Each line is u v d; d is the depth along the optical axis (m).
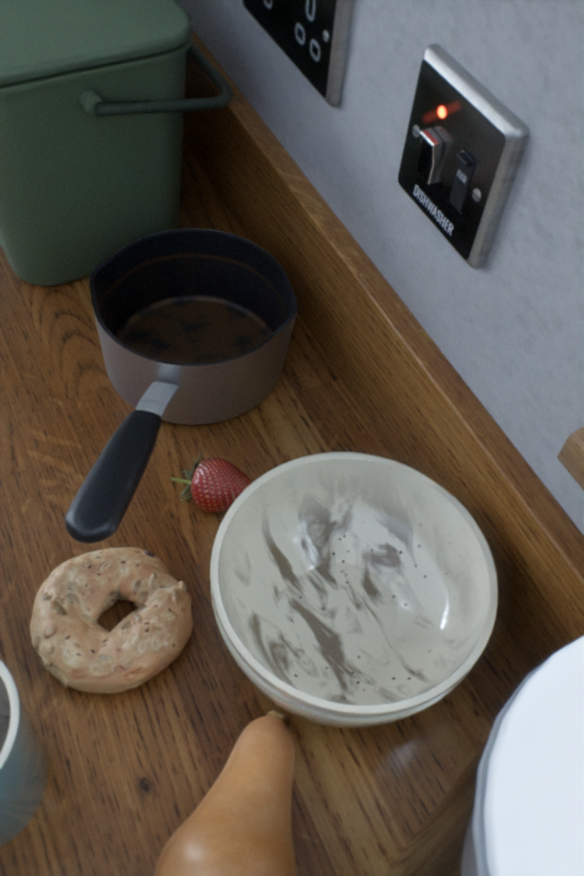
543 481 0.451
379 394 0.570
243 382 0.558
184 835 0.374
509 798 0.209
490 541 0.490
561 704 0.224
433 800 0.441
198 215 0.731
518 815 0.206
